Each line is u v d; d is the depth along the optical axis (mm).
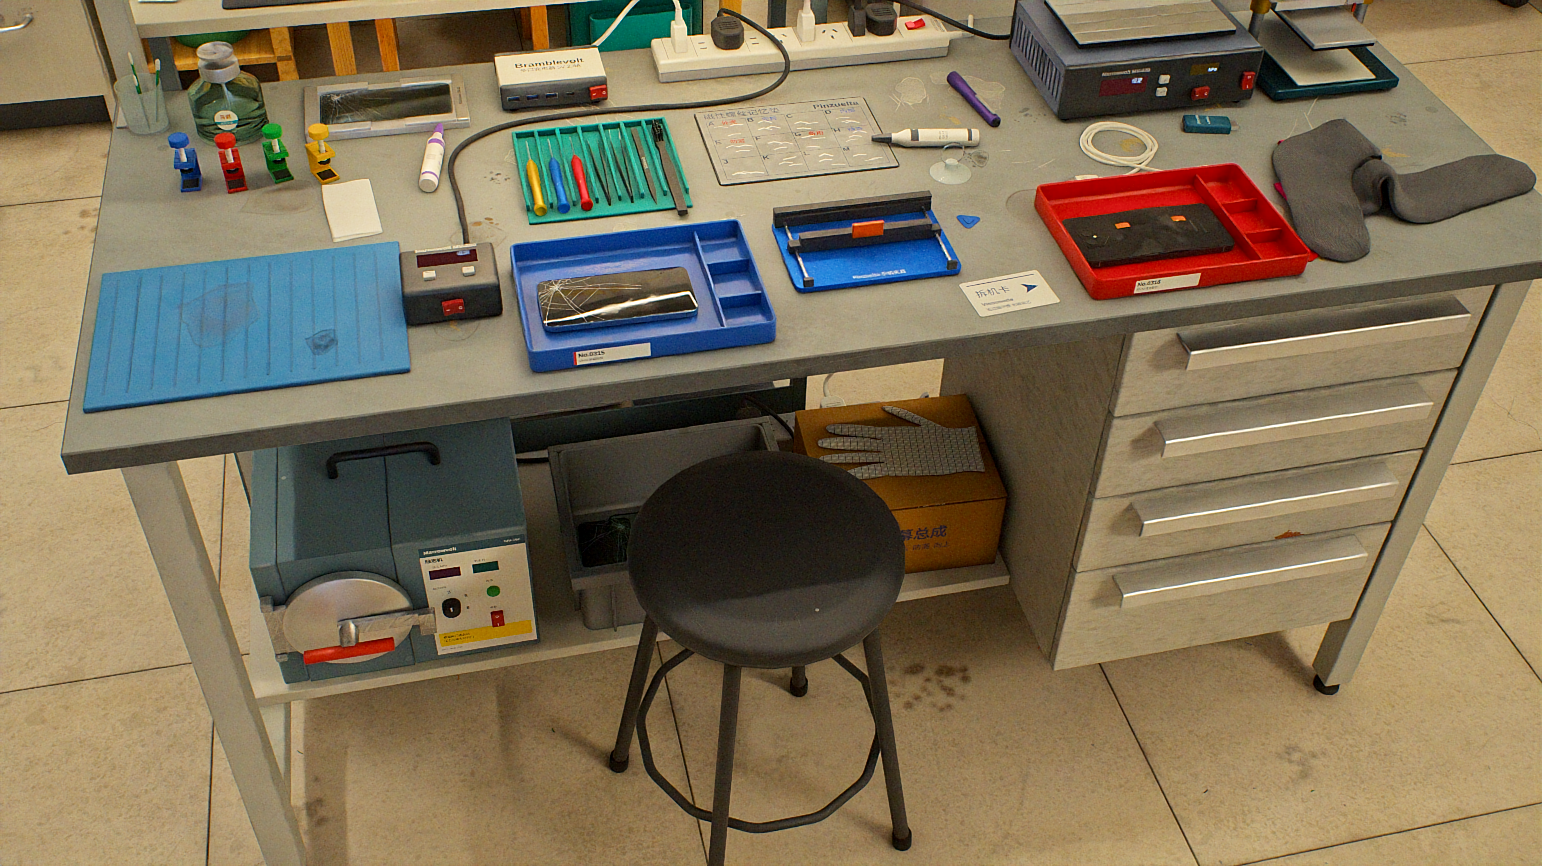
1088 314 1462
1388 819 1963
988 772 2000
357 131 1651
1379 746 2048
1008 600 2222
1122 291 1475
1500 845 1939
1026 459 1899
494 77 1760
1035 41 1749
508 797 1951
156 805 1928
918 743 2031
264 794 1710
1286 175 1623
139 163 1609
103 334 1390
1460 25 3585
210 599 1489
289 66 3080
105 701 2044
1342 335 1567
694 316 1438
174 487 1386
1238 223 1578
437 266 1424
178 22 1676
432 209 1561
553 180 1585
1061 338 1463
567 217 1550
